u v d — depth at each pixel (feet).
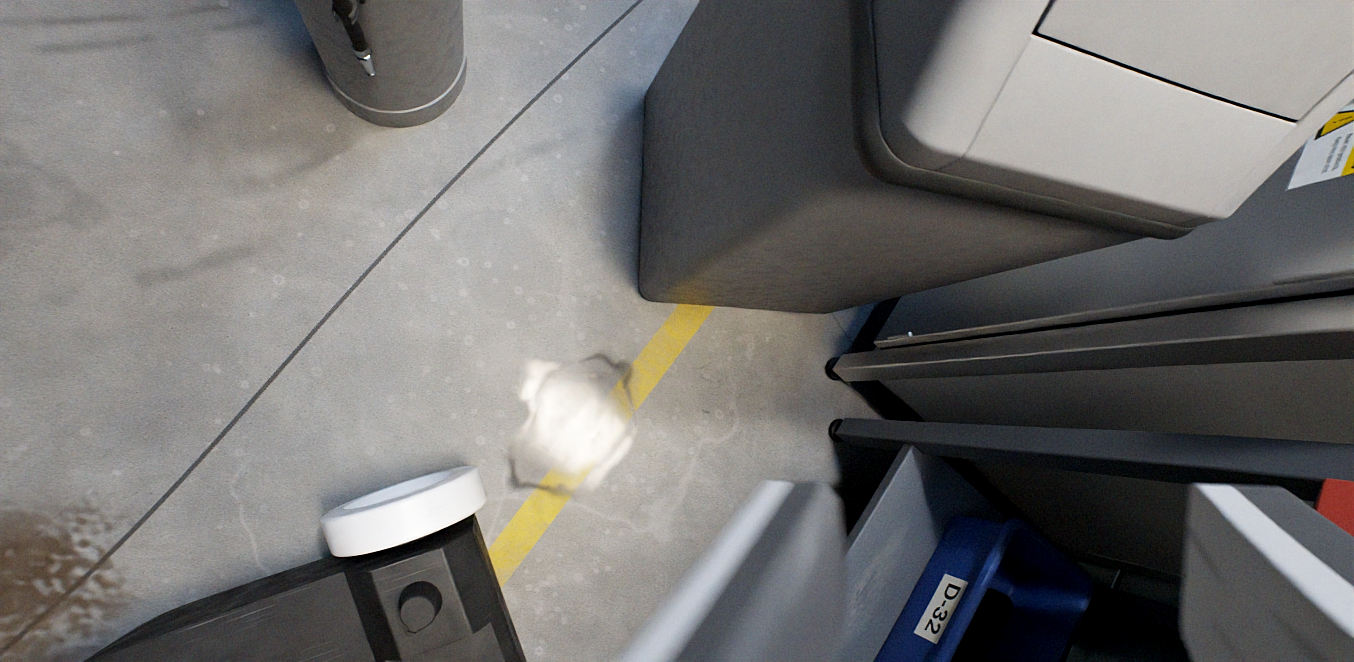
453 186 2.892
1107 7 0.994
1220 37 1.082
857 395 3.515
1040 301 2.152
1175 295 1.634
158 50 2.508
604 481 2.994
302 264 2.632
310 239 2.653
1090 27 1.015
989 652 2.727
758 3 1.833
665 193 2.723
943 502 2.774
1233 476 1.467
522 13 3.086
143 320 2.395
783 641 0.165
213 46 2.581
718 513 3.169
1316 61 1.170
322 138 2.707
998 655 2.678
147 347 2.391
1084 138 1.191
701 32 2.363
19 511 2.209
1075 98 1.117
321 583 2.060
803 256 2.067
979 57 1.024
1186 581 0.198
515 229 2.973
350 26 1.842
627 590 2.973
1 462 2.207
